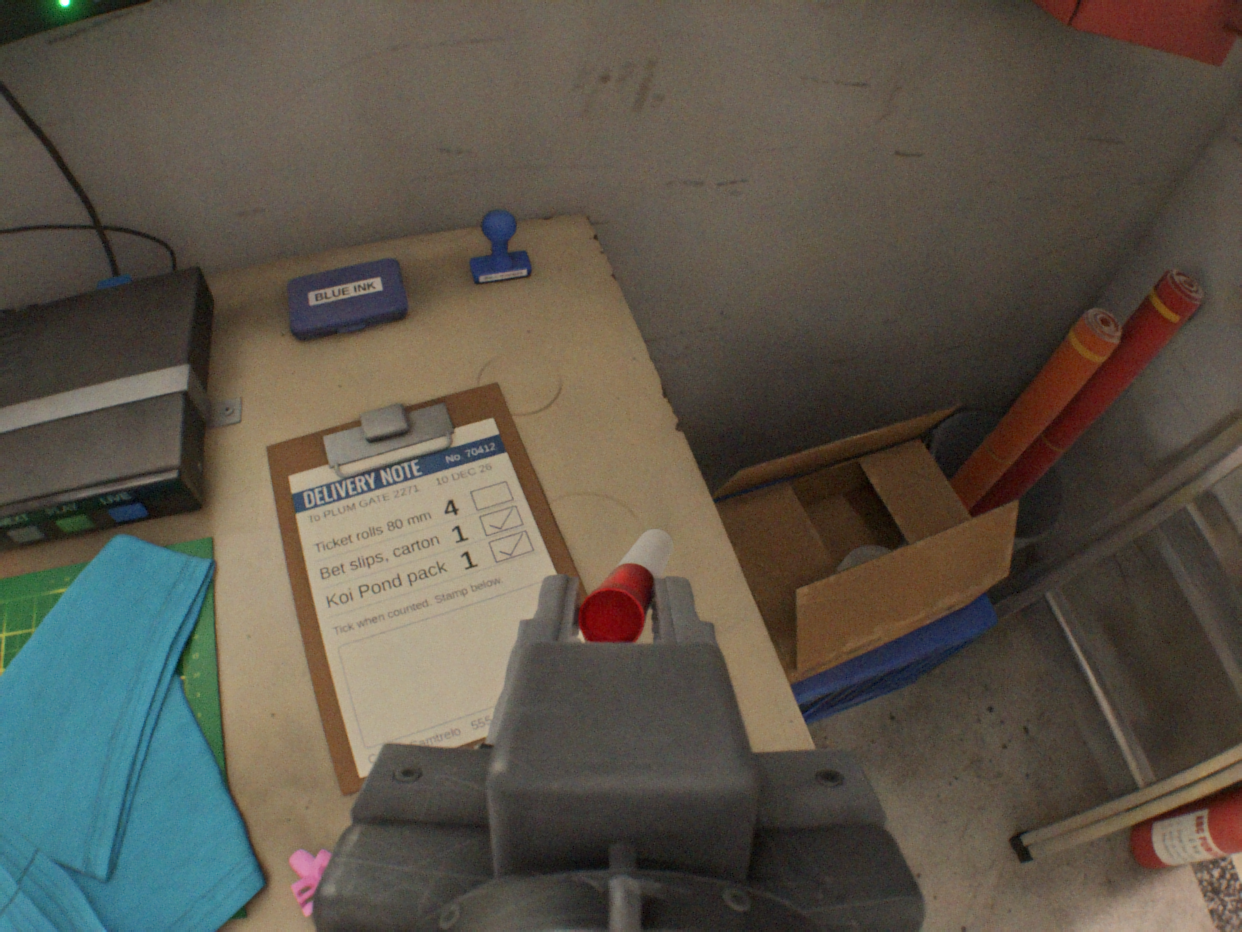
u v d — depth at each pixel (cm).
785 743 39.5
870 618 78.5
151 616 38.2
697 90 58.1
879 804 9.8
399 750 11.0
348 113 50.2
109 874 29.5
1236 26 45.3
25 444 39.9
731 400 102.1
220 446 46.9
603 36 51.3
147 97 42.6
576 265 60.7
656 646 10.6
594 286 59.4
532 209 64.1
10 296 50.3
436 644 40.5
